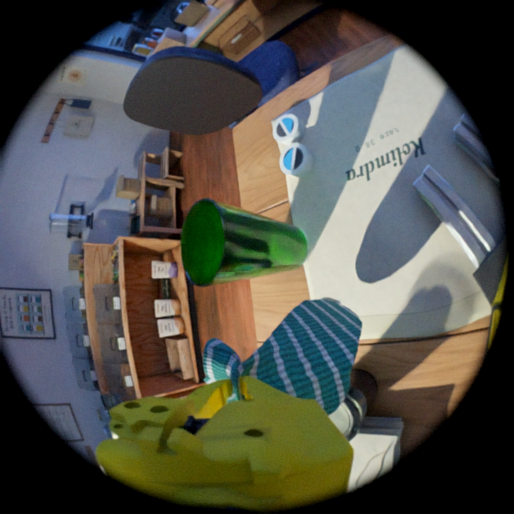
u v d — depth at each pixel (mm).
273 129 339
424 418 156
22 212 1419
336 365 149
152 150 2561
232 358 129
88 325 1525
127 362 1480
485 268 118
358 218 257
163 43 1300
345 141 267
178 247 2082
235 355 132
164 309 1921
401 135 207
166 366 2127
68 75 1486
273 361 143
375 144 235
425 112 176
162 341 2177
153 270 1944
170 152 2296
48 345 1395
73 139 1857
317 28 1066
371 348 233
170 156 2366
